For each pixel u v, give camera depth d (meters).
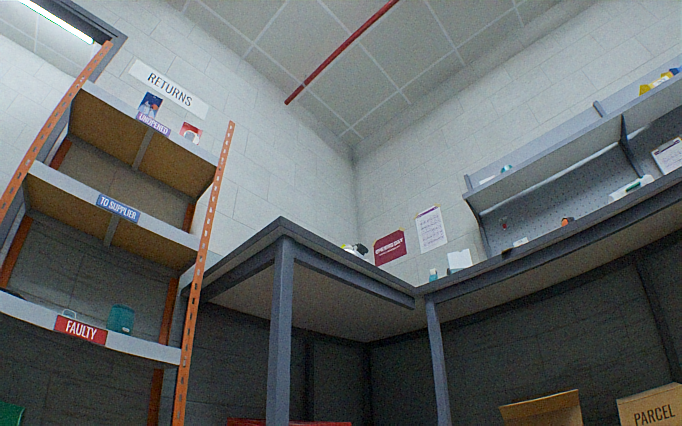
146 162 1.251
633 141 1.129
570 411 0.777
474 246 1.739
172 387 1.077
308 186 2.285
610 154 1.221
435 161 2.199
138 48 1.504
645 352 0.860
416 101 2.580
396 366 1.843
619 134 1.143
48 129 0.733
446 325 1.645
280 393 0.617
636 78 1.169
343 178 2.721
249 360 1.400
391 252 2.224
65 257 0.931
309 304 1.310
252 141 1.995
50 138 0.988
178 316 1.219
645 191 0.662
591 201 1.253
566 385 1.085
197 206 1.500
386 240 2.302
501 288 1.241
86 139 1.103
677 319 0.789
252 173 1.890
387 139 2.703
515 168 1.424
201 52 1.909
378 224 2.427
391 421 1.707
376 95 2.560
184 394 0.810
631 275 1.010
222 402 1.210
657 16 1.085
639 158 1.088
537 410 0.844
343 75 2.400
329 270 0.909
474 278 1.095
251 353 1.424
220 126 1.818
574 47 1.534
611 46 1.322
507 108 1.844
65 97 0.802
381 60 2.278
